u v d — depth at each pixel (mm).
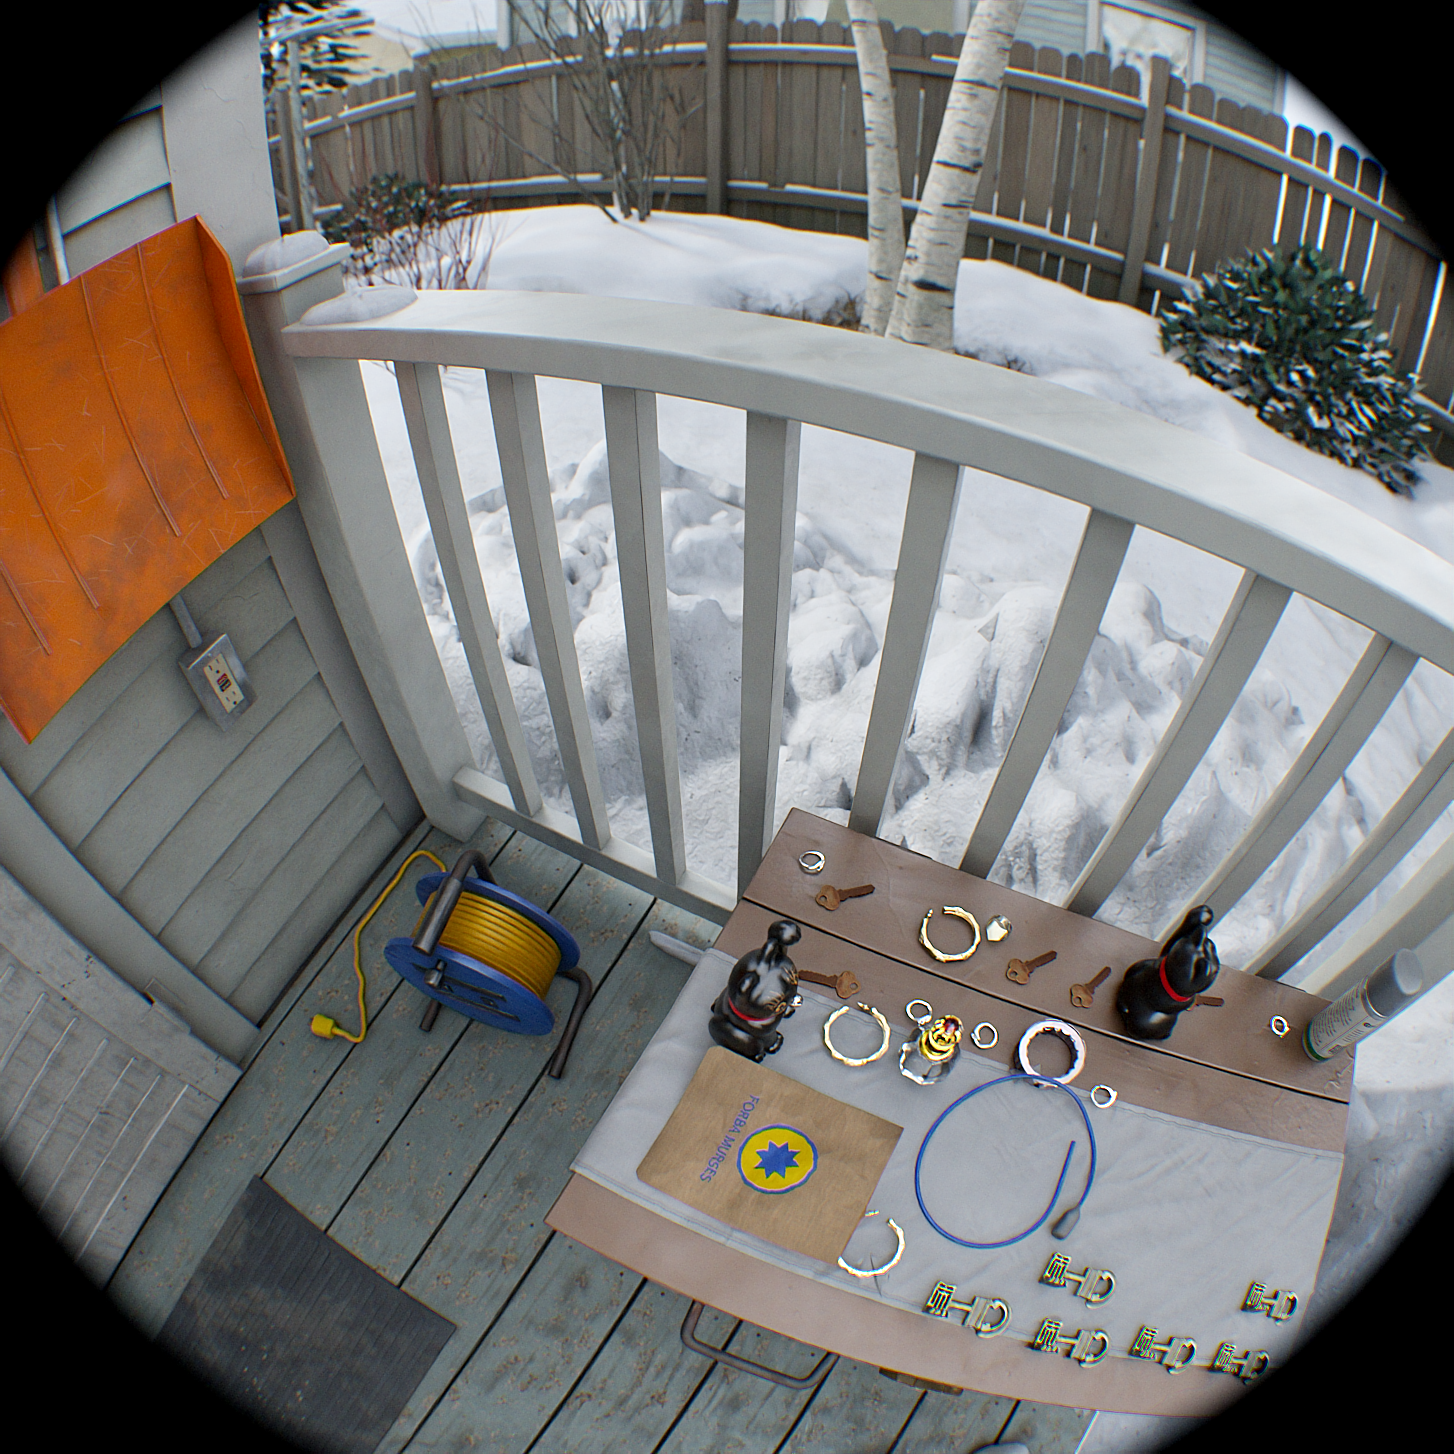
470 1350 729
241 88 471
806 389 457
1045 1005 597
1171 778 566
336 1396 625
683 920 1226
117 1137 711
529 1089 1025
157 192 473
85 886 672
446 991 985
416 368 642
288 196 4842
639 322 527
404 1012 1094
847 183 3536
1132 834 628
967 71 1652
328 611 996
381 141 4308
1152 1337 369
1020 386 461
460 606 869
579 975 1137
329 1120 953
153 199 474
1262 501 383
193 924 893
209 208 541
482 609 887
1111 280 3250
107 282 446
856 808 785
